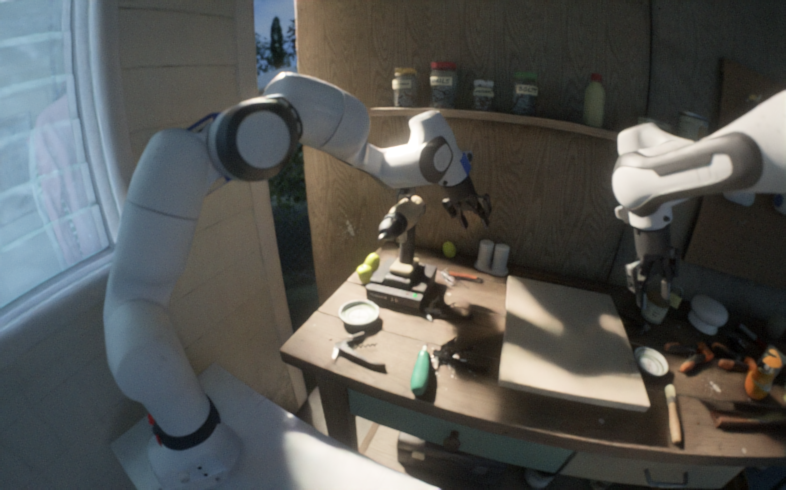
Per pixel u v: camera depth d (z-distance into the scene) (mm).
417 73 831
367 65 881
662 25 430
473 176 907
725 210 518
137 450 507
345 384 594
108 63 425
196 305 826
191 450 446
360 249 1224
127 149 535
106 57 415
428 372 548
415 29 765
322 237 1283
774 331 431
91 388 526
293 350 644
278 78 391
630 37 500
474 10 667
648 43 480
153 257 329
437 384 551
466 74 772
